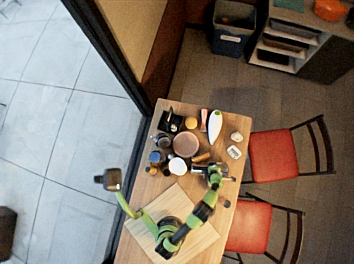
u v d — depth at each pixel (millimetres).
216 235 980
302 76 1995
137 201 1100
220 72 2289
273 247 1776
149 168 959
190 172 1087
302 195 1836
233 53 2204
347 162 1801
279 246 1766
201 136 1120
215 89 2254
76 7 619
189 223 665
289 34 1586
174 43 2058
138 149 1888
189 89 2306
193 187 1067
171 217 1000
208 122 1130
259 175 1280
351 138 1842
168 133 1155
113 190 679
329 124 1930
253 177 1297
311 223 1750
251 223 1214
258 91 2162
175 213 1042
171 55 2048
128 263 1029
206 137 1114
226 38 1974
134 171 1855
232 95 2205
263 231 1191
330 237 1668
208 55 2364
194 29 2482
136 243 1048
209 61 2343
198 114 1150
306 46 1676
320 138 1920
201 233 996
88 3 607
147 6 1076
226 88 2234
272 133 1324
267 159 1286
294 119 2022
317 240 1694
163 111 1154
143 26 1102
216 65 2317
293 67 2038
